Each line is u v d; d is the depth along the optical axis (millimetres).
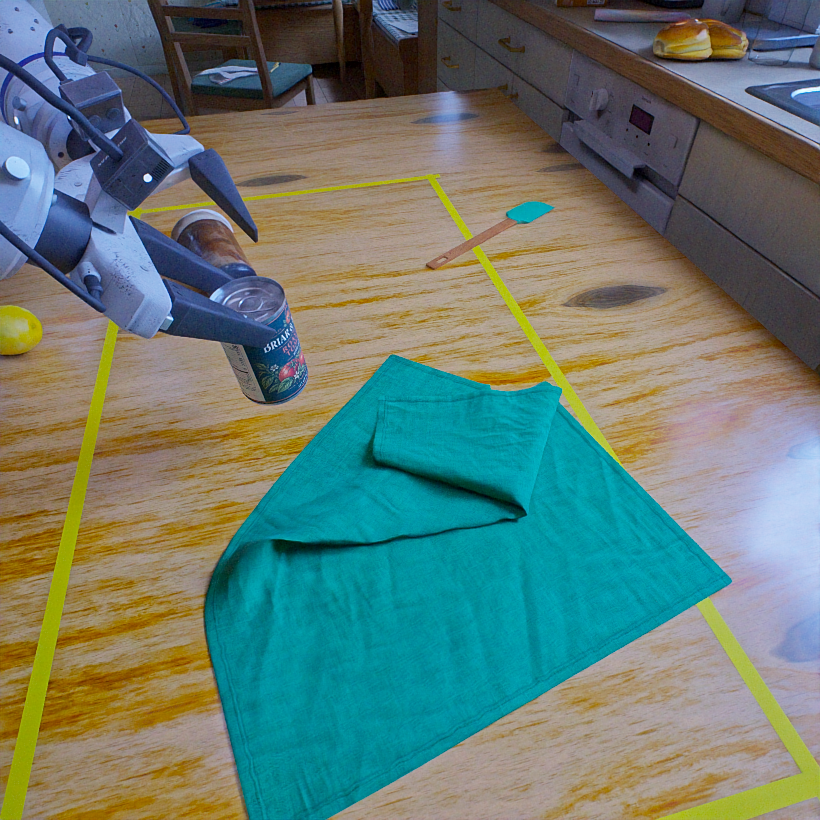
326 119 1269
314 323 740
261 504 539
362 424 610
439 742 396
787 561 490
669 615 457
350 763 388
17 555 507
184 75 2384
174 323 390
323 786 379
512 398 621
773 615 457
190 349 707
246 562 474
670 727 401
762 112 801
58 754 396
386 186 1023
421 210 956
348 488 545
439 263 831
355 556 499
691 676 425
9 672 435
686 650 439
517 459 548
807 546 500
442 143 1160
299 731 402
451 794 376
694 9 1258
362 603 468
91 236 365
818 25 998
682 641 444
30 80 316
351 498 531
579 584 477
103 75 479
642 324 727
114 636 454
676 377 656
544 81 1366
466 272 820
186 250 475
